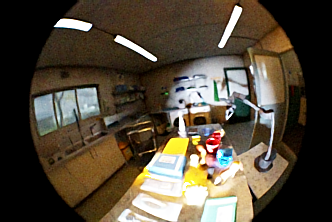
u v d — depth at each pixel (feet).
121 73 8.044
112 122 5.659
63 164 1.010
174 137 3.156
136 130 4.600
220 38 4.199
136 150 4.876
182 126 3.528
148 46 5.039
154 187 1.118
